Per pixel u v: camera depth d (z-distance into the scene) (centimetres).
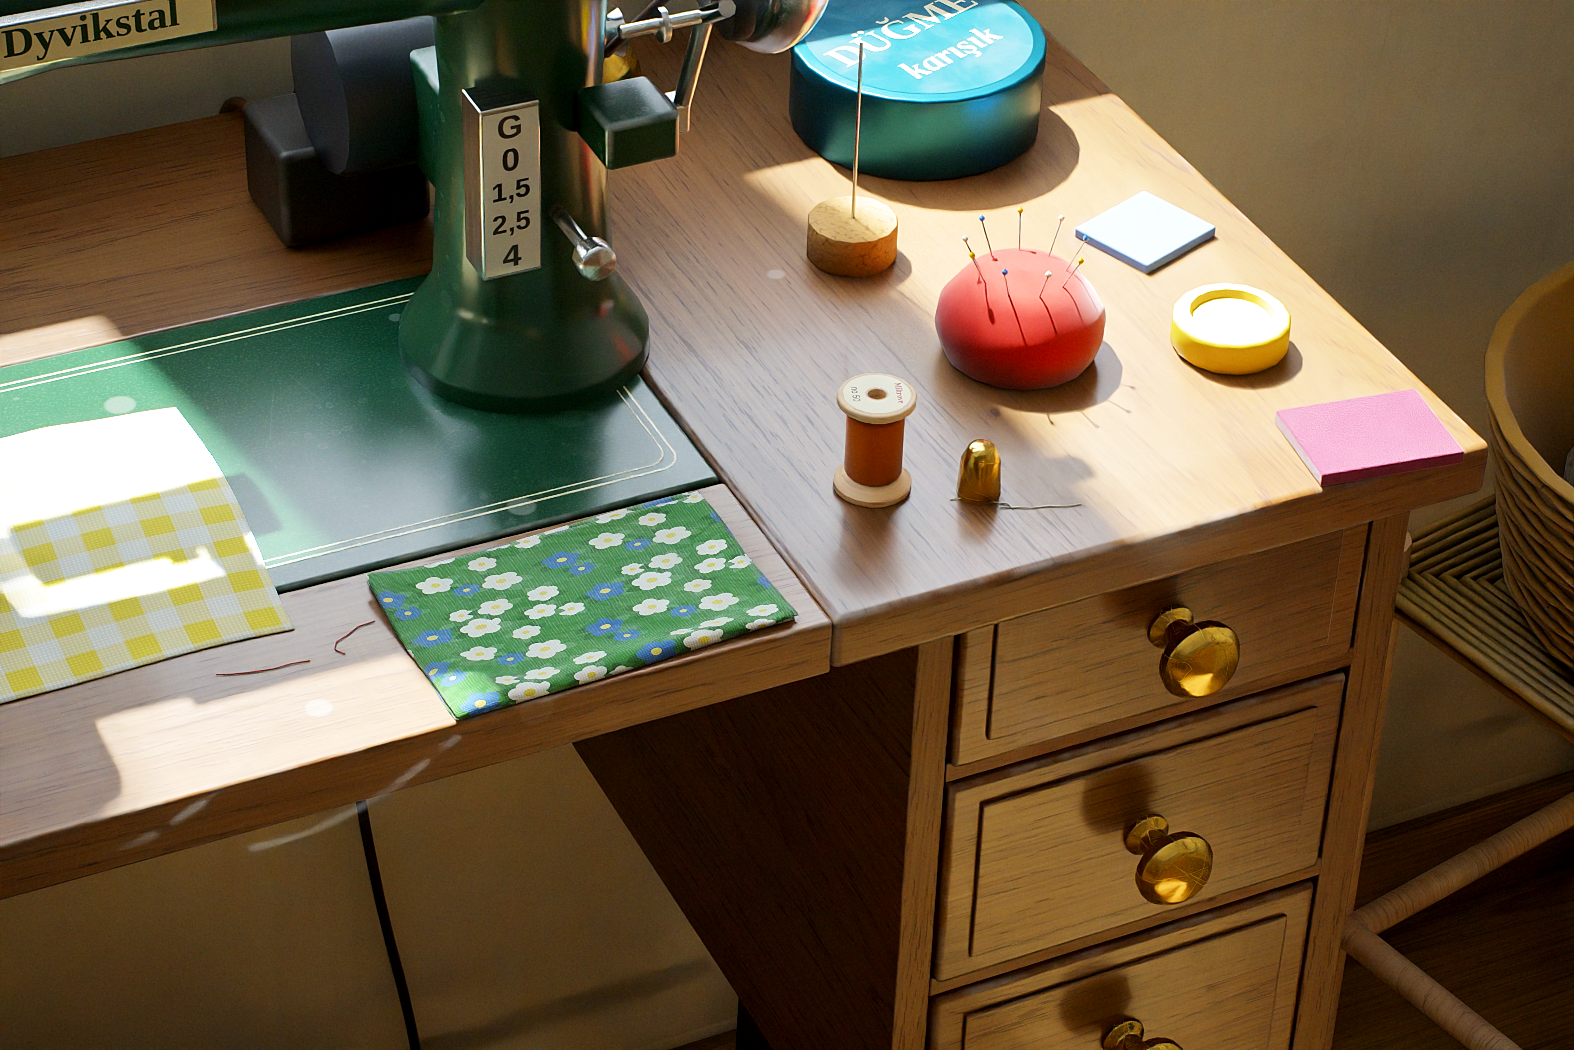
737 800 164.2
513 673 131.1
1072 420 145.1
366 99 146.0
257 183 154.5
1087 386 147.1
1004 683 144.1
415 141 148.1
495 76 137.5
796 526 139.1
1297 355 149.3
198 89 164.6
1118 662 146.3
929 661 142.2
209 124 161.3
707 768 166.8
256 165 154.0
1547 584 182.9
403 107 146.8
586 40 137.9
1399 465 142.7
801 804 156.9
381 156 148.1
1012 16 162.9
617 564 136.6
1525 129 202.3
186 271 151.9
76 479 139.8
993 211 157.4
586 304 144.3
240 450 141.7
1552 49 199.8
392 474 140.8
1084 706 146.8
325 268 152.4
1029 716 145.8
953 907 150.4
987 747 146.0
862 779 149.9
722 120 162.9
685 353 148.2
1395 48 194.8
